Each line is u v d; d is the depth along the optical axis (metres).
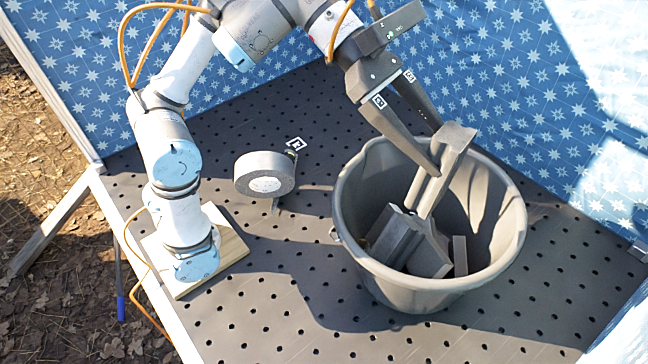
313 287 0.891
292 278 0.908
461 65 1.062
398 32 0.462
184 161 0.572
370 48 0.447
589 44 0.789
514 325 0.819
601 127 0.851
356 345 0.805
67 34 0.946
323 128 1.237
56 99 0.986
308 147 1.184
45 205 2.234
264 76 1.386
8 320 1.807
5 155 2.517
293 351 0.802
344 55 0.514
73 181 2.352
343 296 0.875
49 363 1.677
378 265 0.647
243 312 0.860
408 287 0.633
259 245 0.969
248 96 1.359
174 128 0.584
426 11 1.065
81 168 2.420
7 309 1.825
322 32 0.508
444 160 0.511
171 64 0.608
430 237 0.757
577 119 0.884
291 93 1.360
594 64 0.800
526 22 0.866
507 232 0.725
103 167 1.138
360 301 0.866
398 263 0.764
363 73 0.497
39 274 1.949
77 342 1.729
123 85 1.099
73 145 2.559
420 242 0.753
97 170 1.132
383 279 0.709
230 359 0.797
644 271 0.885
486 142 1.127
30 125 2.709
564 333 0.804
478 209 0.838
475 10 0.949
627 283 0.868
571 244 0.936
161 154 0.548
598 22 0.757
